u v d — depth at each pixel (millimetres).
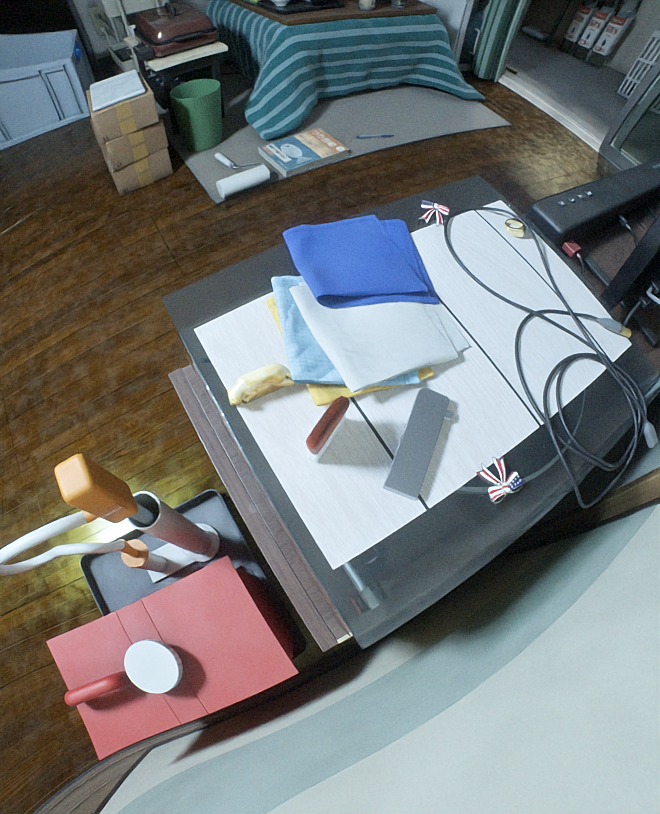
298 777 297
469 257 436
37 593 801
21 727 669
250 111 1423
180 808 341
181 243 1227
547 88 1937
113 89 1054
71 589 814
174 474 939
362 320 382
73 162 1459
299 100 1414
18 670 716
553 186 1430
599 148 1632
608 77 2117
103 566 840
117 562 846
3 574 498
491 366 380
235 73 1756
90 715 445
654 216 706
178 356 1064
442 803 180
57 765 645
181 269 1183
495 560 828
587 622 277
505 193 1375
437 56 1521
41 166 1471
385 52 1443
